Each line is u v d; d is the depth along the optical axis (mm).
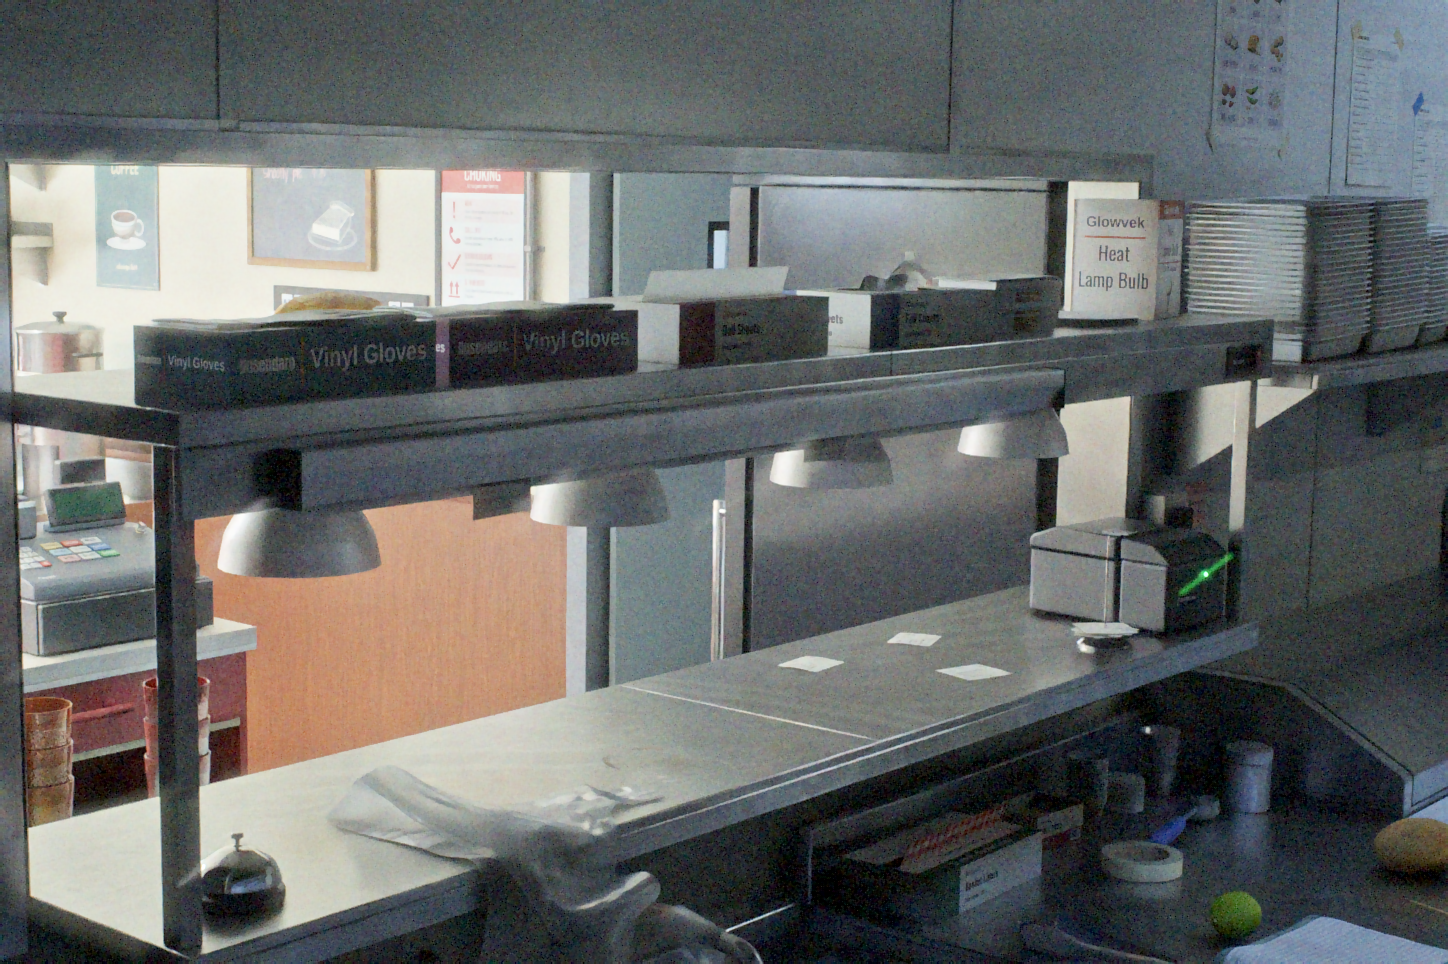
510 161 2354
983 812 2943
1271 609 3923
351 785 2360
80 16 1934
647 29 2505
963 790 3102
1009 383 2669
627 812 2278
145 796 4813
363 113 2195
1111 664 3016
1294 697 3370
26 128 1900
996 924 2781
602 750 2522
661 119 2539
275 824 2214
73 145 1938
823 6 2751
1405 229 3532
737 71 2635
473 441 1984
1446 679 3657
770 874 2847
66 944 2020
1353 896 2909
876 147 2864
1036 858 2969
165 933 1858
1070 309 3223
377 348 1964
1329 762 3343
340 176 5647
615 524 2364
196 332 1850
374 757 2474
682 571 5426
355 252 5638
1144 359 2983
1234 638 3281
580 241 5132
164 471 1796
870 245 3756
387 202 5561
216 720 4496
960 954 2698
